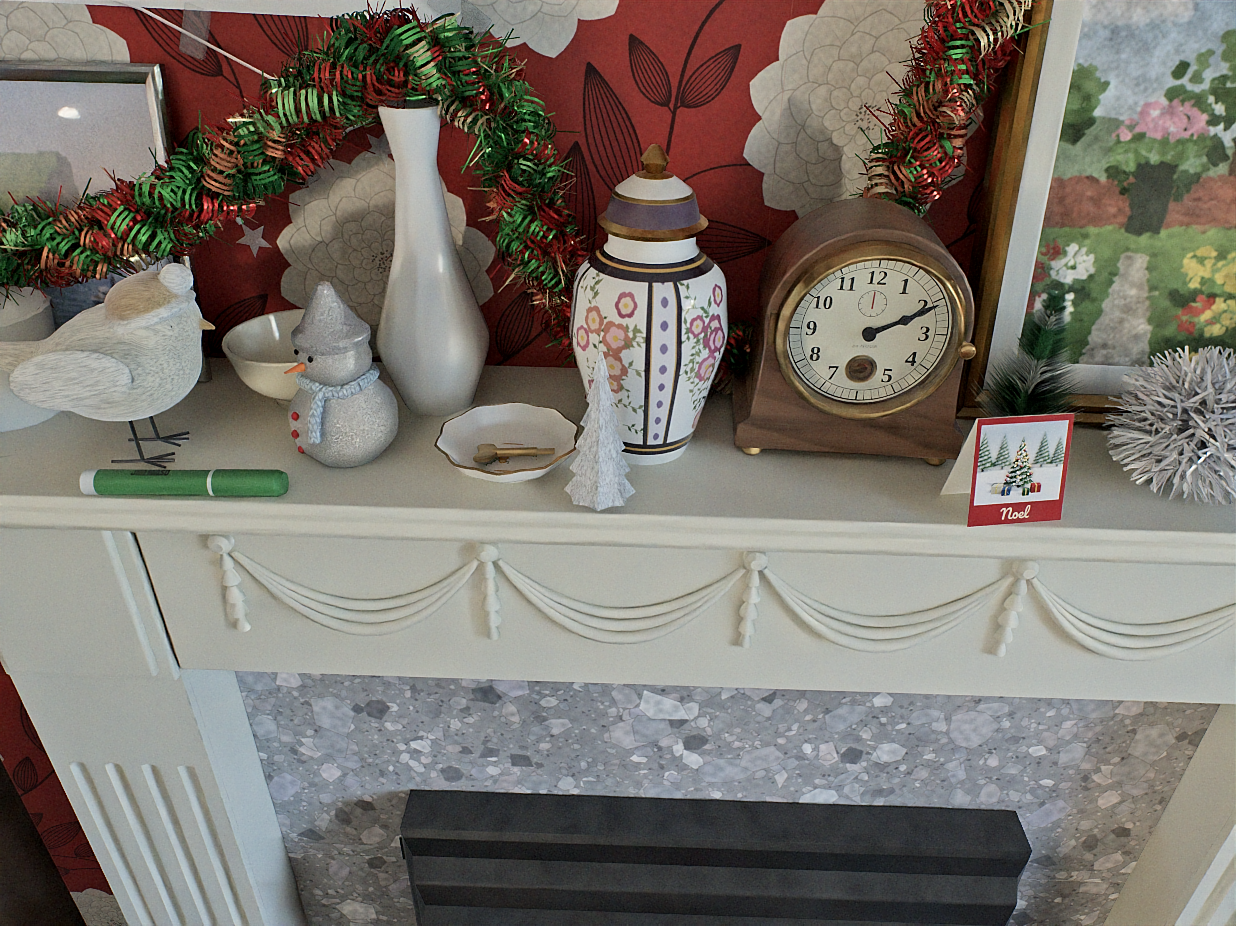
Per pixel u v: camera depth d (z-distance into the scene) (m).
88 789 0.869
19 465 0.575
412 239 0.581
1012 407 0.596
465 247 0.666
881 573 0.690
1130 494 0.571
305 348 0.534
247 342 0.653
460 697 0.889
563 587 0.706
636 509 0.546
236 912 0.973
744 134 0.618
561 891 0.905
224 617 0.732
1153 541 0.539
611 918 0.899
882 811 0.951
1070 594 0.696
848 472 0.587
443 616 0.725
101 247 0.592
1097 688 0.749
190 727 0.809
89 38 0.597
